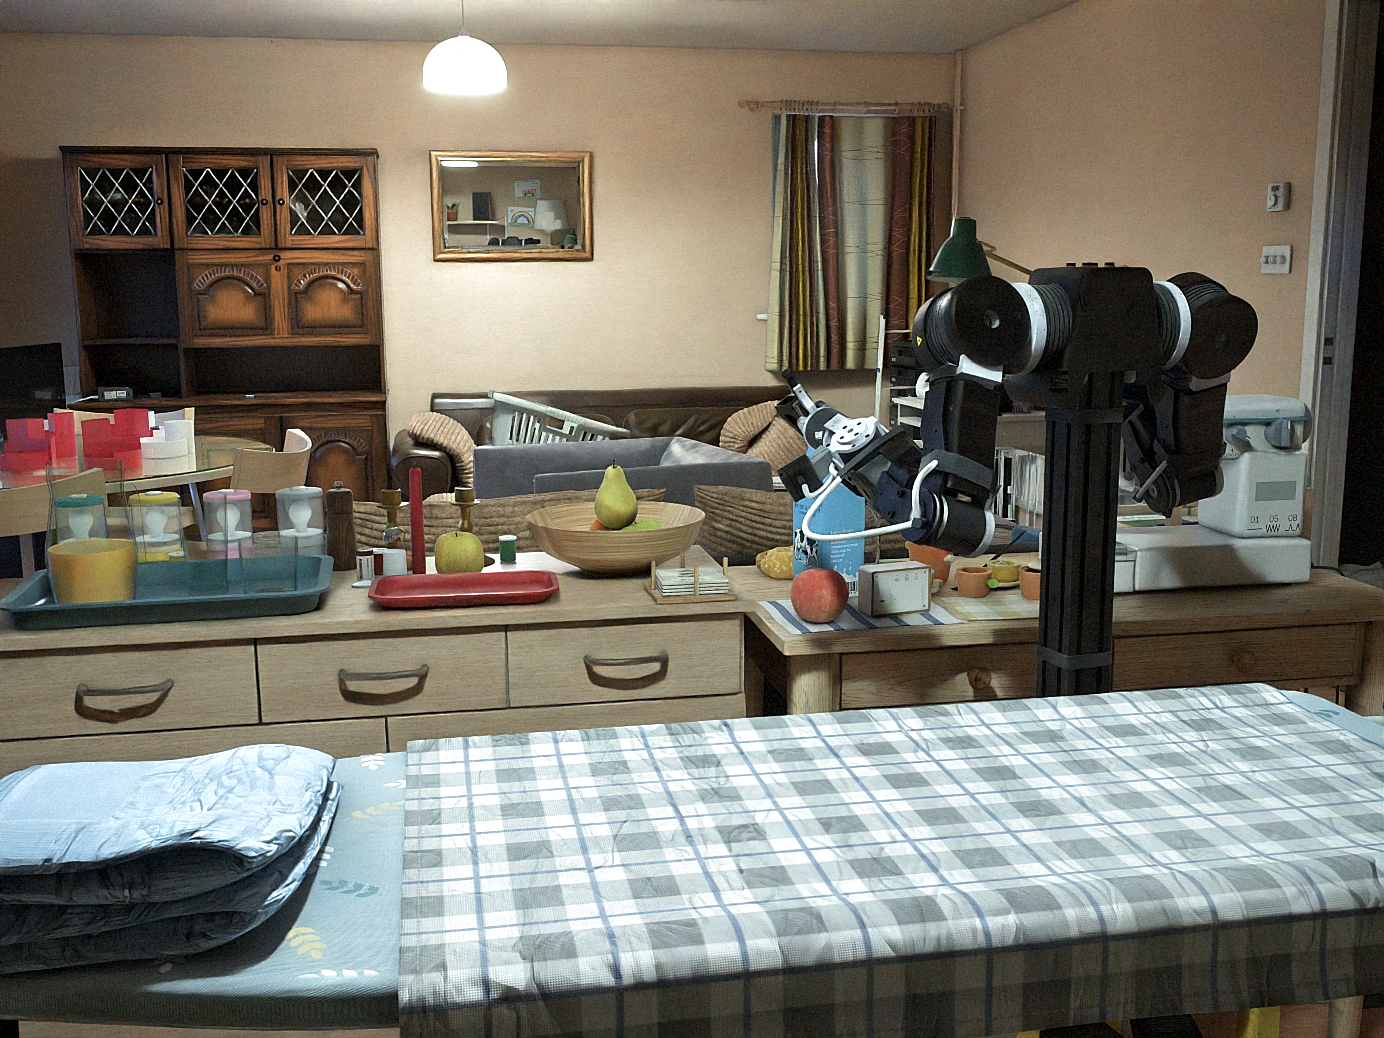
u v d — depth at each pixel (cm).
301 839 76.8
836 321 680.2
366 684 189.4
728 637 198.1
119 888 65.9
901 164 672.6
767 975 66.8
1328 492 416.7
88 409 587.6
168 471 354.2
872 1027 68.2
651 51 653.6
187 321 601.6
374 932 69.7
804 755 94.4
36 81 606.7
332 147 634.2
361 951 67.7
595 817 83.9
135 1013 65.2
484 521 245.6
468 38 497.4
